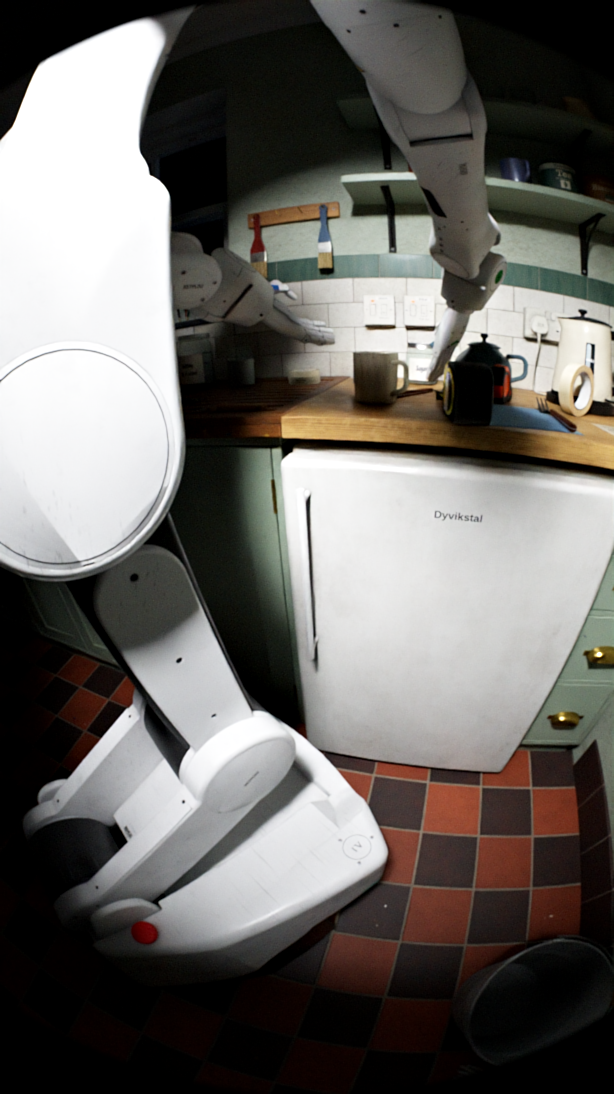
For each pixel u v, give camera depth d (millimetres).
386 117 180
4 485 163
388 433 554
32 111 80
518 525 526
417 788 888
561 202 543
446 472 523
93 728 1051
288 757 467
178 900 386
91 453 194
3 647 1349
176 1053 229
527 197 576
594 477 509
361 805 546
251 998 402
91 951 435
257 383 1059
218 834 430
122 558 232
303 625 739
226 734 404
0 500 164
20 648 1350
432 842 744
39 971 324
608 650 639
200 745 393
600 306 753
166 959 310
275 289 566
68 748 970
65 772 892
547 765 875
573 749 892
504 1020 271
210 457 683
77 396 176
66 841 379
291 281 973
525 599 582
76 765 920
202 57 507
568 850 633
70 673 1255
